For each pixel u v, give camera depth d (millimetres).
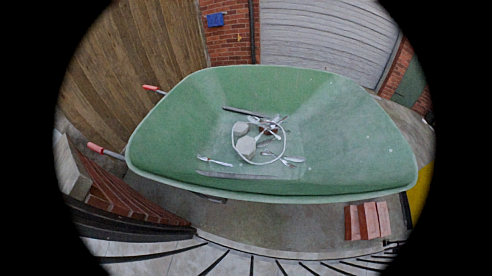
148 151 298
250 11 1117
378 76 1352
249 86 588
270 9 1223
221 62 1903
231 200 679
